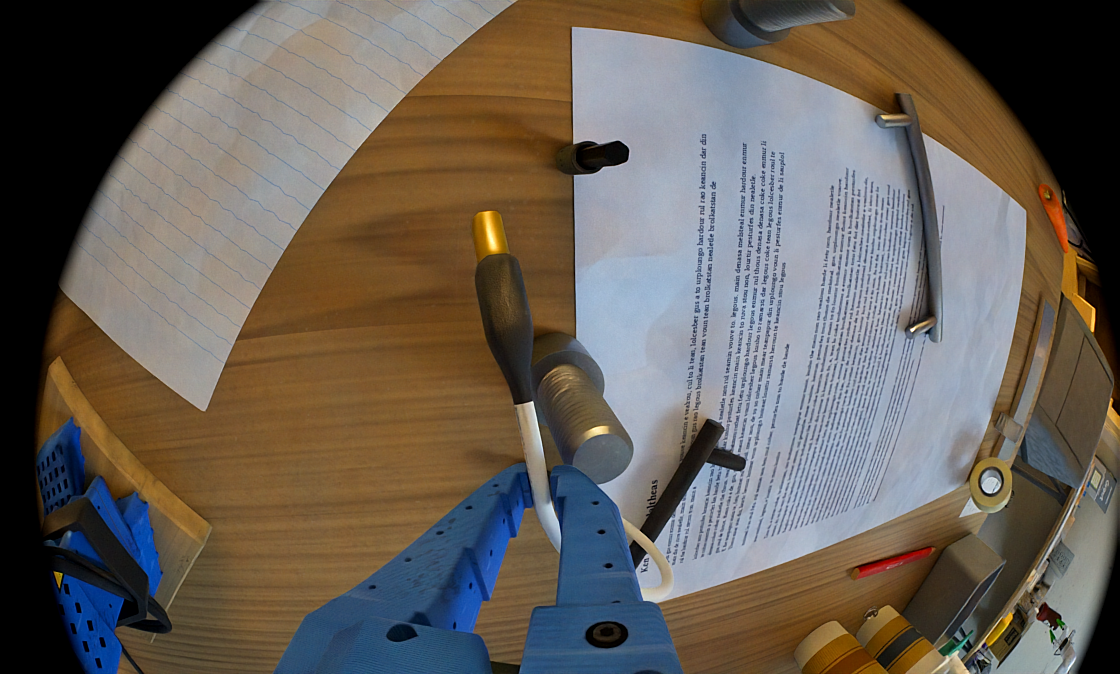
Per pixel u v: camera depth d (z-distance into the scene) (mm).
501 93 122
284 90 95
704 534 259
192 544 154
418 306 154
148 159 80
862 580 374
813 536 299
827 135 153
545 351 159
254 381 147
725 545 271
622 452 128
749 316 193
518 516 116
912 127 148
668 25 117
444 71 112
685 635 315
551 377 156
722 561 278
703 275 177
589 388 145
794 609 352
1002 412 327
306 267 134
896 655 386
